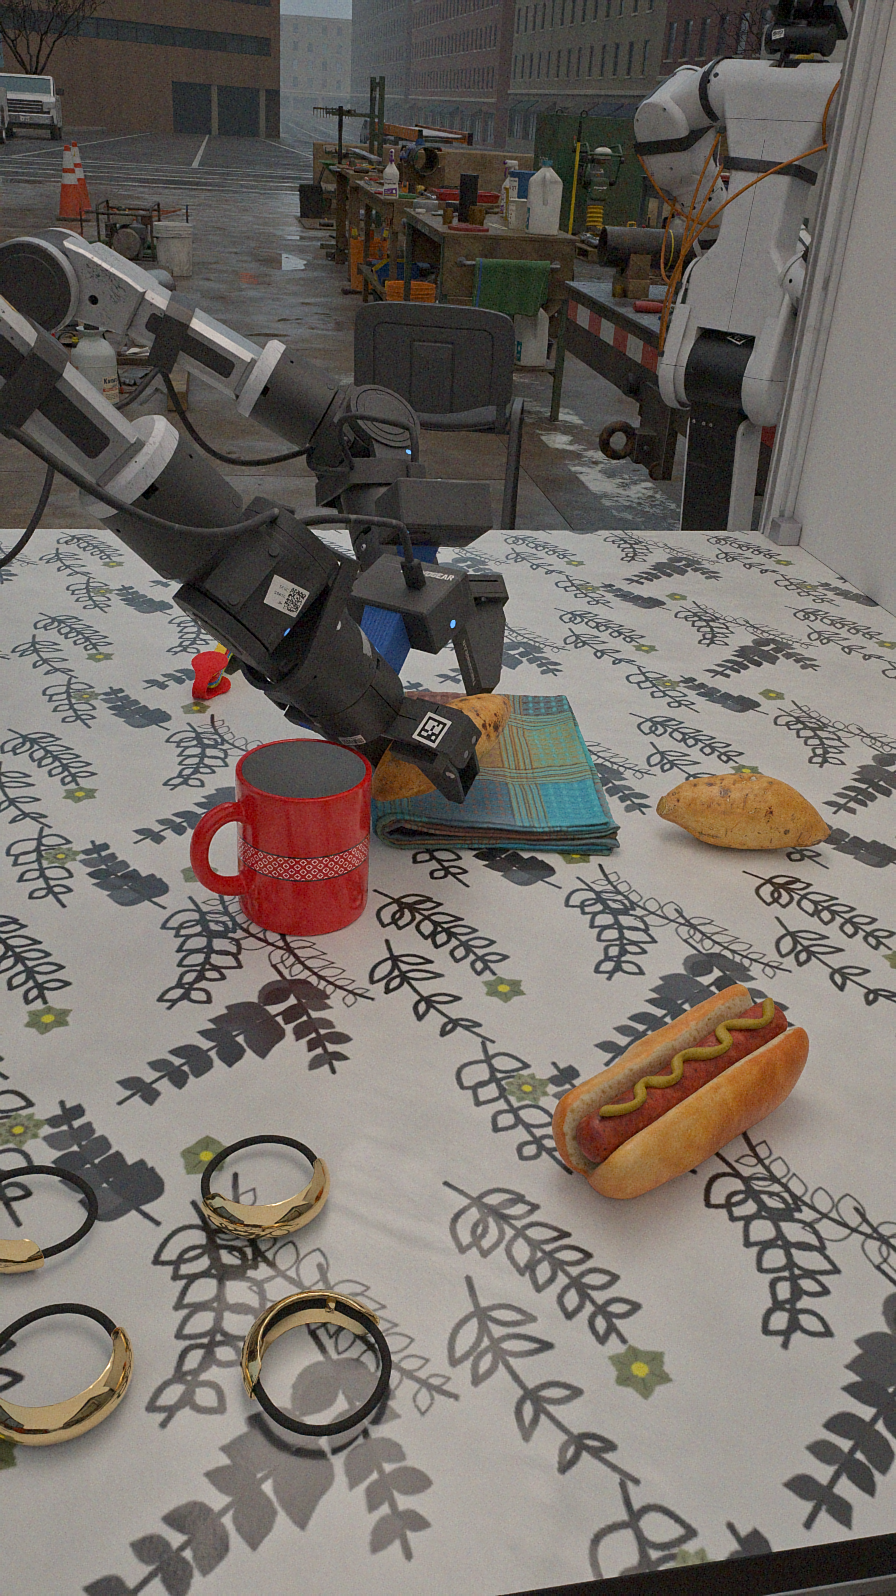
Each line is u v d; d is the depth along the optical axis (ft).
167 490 1.952
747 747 3.345
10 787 2.926
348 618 2.307
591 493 16.410
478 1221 1.869
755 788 2.800
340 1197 1.894
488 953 2.462
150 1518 1.453
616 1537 1.465
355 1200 1.890
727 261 7.283
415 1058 2.179
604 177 46.551
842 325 4.590
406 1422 1.578
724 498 7.860
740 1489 1.526
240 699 3.423
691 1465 1.549
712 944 2.534
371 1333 1.654
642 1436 1.580
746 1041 2.044
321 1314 1.698
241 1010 2.265
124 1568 1.402
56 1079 2.081
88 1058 2.131
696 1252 1.842
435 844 2.784
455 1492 1.502
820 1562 1.493
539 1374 1.649
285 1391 1.605
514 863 2.761
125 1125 1.999
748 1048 2.041
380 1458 1.534
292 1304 1.676
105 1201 1.861
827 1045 2.276
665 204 55.380
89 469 1.912
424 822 2.760
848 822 3.014
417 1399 1.606
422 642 2.492
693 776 3.178
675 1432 1.587
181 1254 1.784
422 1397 1.609
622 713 3.488
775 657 3.923
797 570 4.708
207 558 2.027
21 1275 1.737
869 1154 2.039
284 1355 1.651
